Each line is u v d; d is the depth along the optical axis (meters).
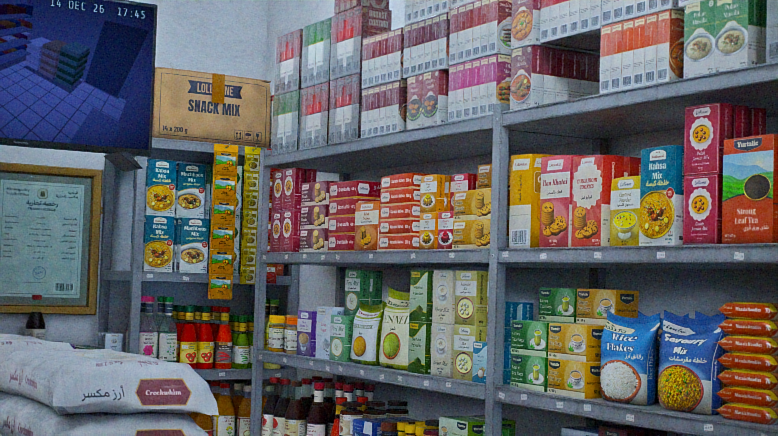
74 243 4.358
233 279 4.257
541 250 2.628
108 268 4.393
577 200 2.559
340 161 3.687
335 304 4.070
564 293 2.718
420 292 3.079
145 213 4.139
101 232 4.416
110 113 3.012
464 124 2.919
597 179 2.504
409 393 3.686
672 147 2.313
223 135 4.296
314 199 3.653
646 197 2.369
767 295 2.486
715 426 2.160
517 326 2.738
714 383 2.242
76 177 4.366
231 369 4.250
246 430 4.286
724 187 2.199
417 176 3.155
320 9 4.360
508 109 2.794
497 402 2.754
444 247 3.017
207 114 4.266
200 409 1.782
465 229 2.917
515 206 2.740
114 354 1.931
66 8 2.966
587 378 2.509
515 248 2.712
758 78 2.116
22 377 1.882
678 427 2.240
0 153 4.249
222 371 4.227
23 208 4.274
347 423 3.405
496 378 2.755
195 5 4.620
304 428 3.731
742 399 2.135
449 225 3.001
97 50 3.001
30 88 2.918
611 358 2.454
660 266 2.538
